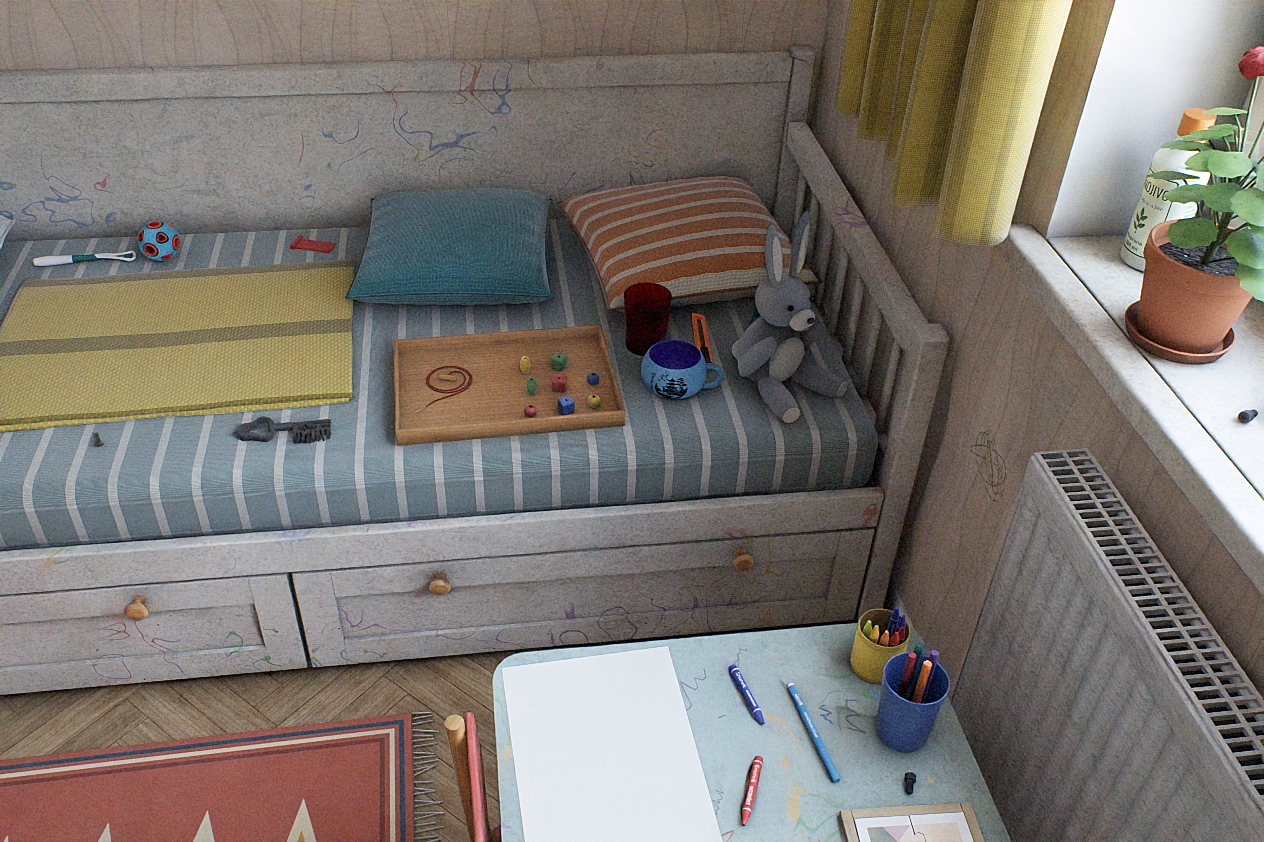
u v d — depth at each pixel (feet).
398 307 6.797
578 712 4.439
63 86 6.765
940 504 6.004
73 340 6.390
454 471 5.746
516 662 4.624
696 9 7.186
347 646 6.286
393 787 5.841
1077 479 4.167
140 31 6.809
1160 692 3.529
